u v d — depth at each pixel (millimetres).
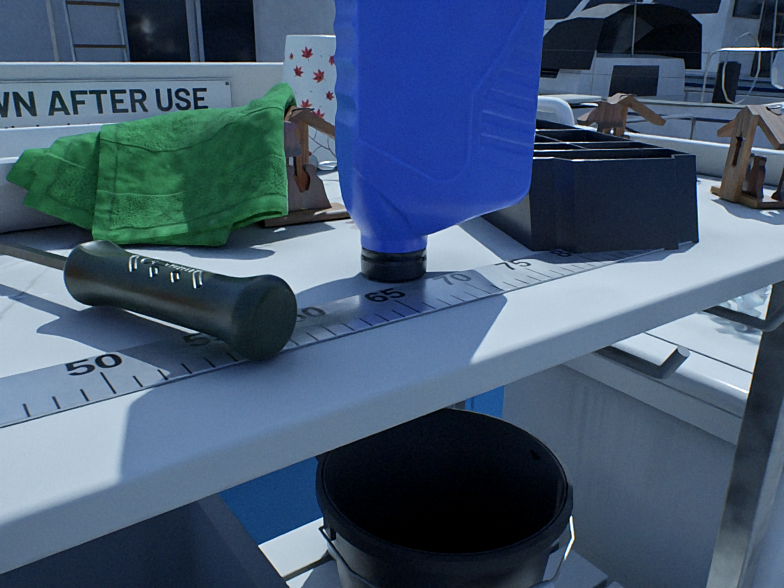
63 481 208
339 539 711
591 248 449
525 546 643
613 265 427
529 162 377
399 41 334
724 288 412
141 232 450
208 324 283
